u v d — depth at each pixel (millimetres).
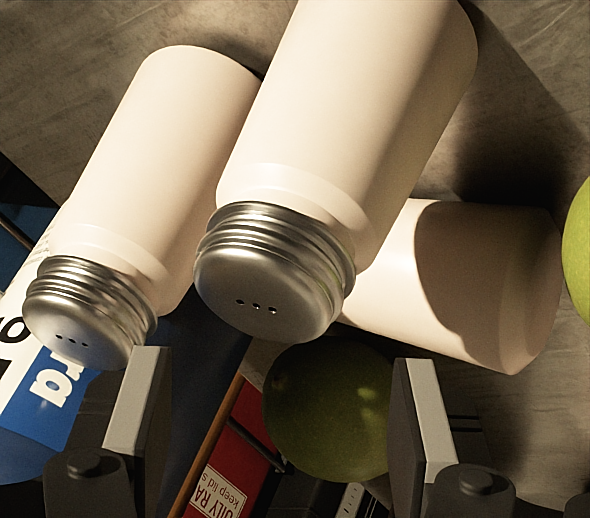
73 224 308
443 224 336
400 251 337
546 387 435
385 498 582
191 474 1151
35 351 343
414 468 161
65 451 155
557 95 310
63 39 373
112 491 146
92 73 382
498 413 466
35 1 362
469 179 353
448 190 361
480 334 325
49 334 310
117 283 301
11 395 333
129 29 356
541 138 326
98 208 308
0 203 1725
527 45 300
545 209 341
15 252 1728
